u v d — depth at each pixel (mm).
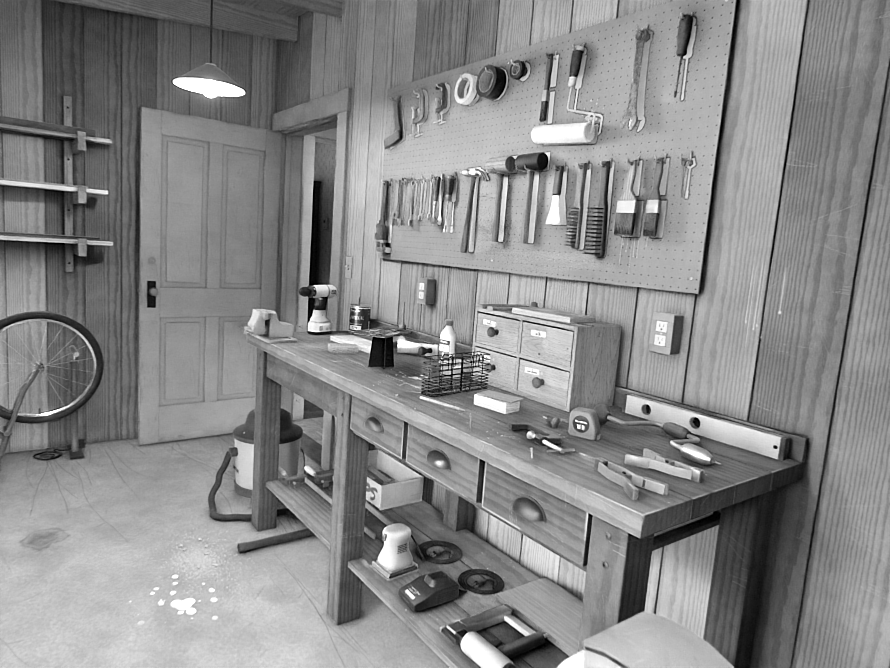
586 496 1189
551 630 1793
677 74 1653
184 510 2944
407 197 2794
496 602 1951
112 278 3678
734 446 1548
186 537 2689
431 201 2644
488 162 2249
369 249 3133
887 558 1339
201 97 3817
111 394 3771
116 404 3797
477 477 1509
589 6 1963
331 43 3426
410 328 2844
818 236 1435
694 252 1662
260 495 2763
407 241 2802
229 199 3866
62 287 3533
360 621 2185
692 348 1700
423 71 2714
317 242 6467
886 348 1332
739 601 1497
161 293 3695
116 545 2579
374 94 3058
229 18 3545
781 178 1499
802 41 1457
